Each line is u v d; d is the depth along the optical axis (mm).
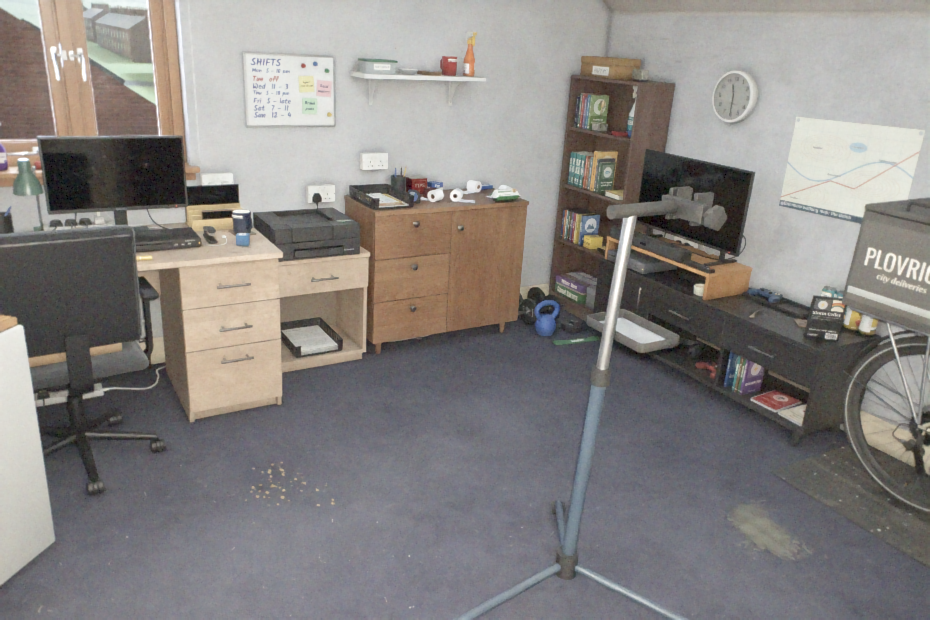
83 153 3039
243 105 3566
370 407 3443
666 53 4135
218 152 3578
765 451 3281
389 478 2910
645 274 3963
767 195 3694
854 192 3312
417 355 4024
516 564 2482
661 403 3657
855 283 2776
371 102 3879
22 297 2376
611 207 1950
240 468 2918
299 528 2593
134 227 3310
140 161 3155
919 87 3031
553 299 4582
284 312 4007
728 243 3674
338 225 3554
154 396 3427
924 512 2853
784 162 3591
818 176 3448
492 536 2612
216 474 2871
